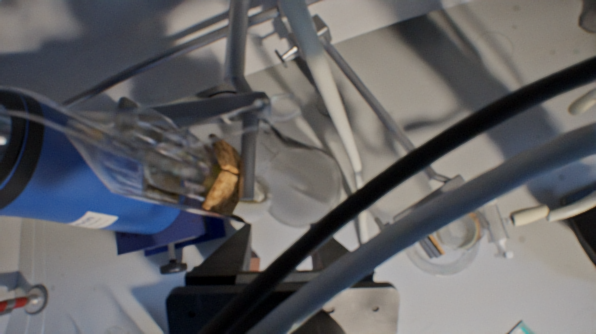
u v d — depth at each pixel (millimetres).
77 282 573
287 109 533
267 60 485
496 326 388
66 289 578
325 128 508
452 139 76
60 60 382
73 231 601
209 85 514
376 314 148
